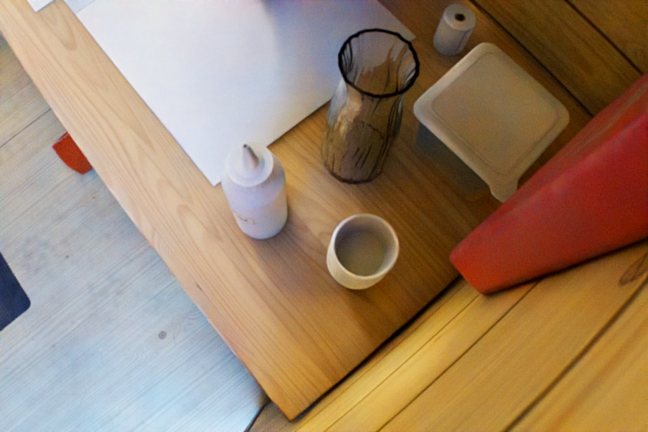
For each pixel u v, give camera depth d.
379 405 0.303
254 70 0.639
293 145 0.616
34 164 1.615
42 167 1.612
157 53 0.646
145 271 1.527
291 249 0.583
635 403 0.097
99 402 1.424
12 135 1.642
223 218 0.592
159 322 1.488
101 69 0.643
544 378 0.149
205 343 1.474
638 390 0.101
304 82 0.635
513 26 0.686
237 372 1.453
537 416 0.130
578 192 0.188
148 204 0.596
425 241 0.587
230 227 0.589
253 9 0.664
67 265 1.529
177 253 0.581
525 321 0.222
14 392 1.425
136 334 1.478
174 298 1.507
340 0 0.669
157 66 0.641
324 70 0.640
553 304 0.210
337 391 0.518
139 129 0.621
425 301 0.569
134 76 0.637
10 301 1.493
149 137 0.618
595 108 0.657
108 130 0.620
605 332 0.142
